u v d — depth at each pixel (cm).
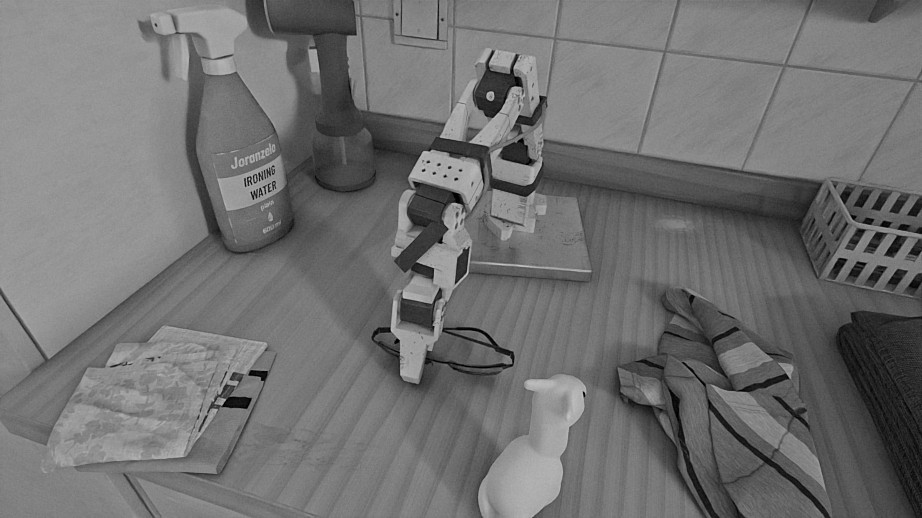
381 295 57.8
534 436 34.7
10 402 44.3
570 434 44.2
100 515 68.1
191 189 61.3
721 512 38.7
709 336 51.6
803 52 63.8
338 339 52.0
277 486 39.3
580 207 75.6
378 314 55.2
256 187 59.2
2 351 46.2
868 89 64.1
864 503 40.4
